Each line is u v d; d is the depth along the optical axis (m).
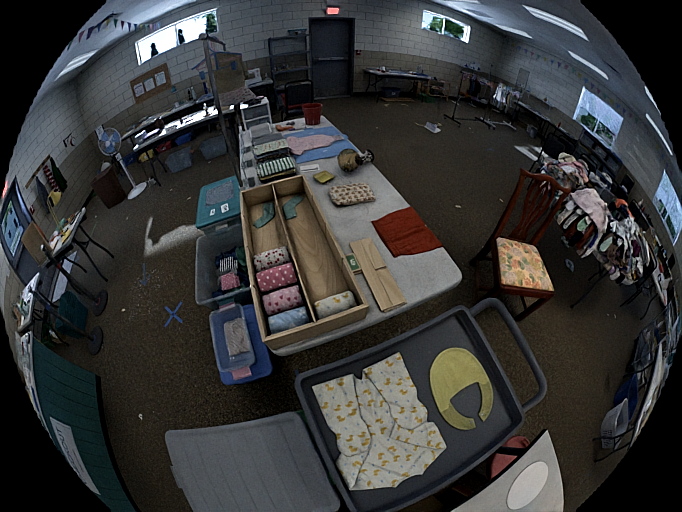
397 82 4.695
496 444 0.363
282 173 1.133
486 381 0.505
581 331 1.255
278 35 2.972
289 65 3.615
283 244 0.883
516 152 3.374
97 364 0.999
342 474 0.368
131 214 2.156
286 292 0.684
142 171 2.885
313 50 3.597
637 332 0.983
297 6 2.533
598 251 0.893
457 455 0.386
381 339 1.383
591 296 1.464
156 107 2.957
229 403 1.084
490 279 1.646
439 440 0.411
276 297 0.672
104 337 1.173
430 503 0.624
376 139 3.059
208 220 1.550
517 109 4.918
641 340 0.779
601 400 0.754
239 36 2.679
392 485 0.350
